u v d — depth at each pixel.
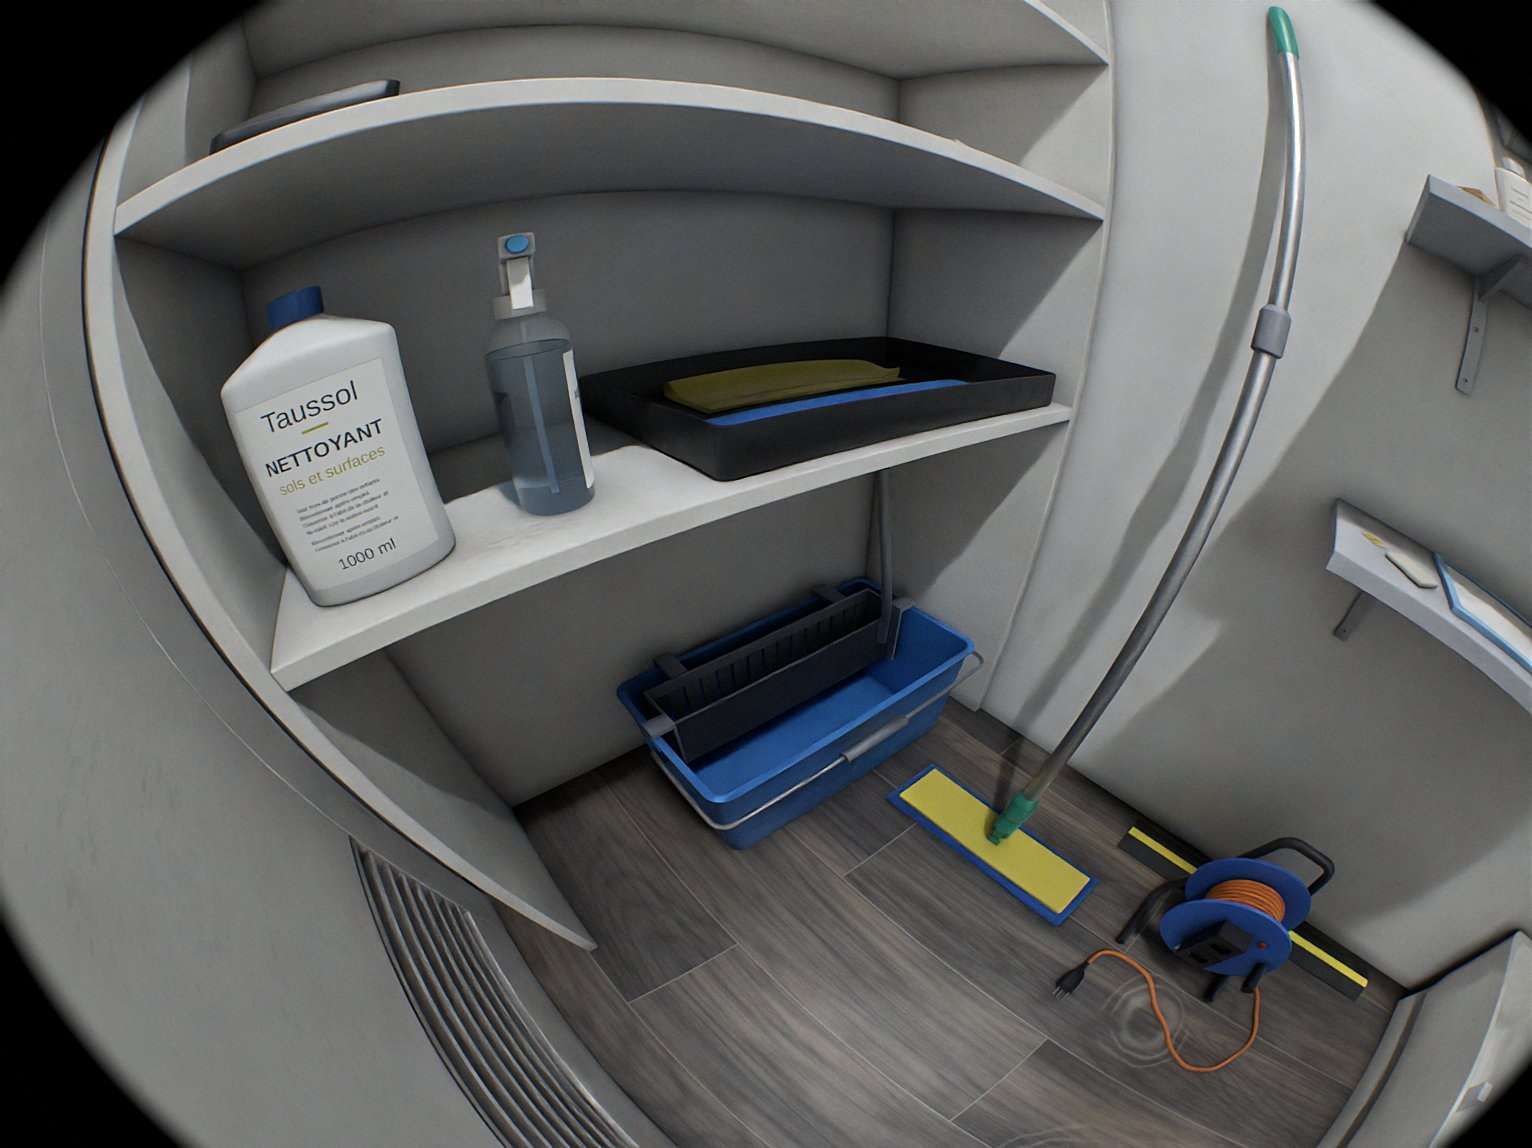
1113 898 0.715
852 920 0.717
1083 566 0.764
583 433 0.335
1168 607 0.517
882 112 0.513
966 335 0.699
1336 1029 0.362
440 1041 0.265
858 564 1.118
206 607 0.165
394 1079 0.150
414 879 0.468
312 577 0.239
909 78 0.460
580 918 0.689
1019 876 0.754
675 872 0.777
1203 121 0.279
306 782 0.353
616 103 0.160
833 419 0.414
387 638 0.258
